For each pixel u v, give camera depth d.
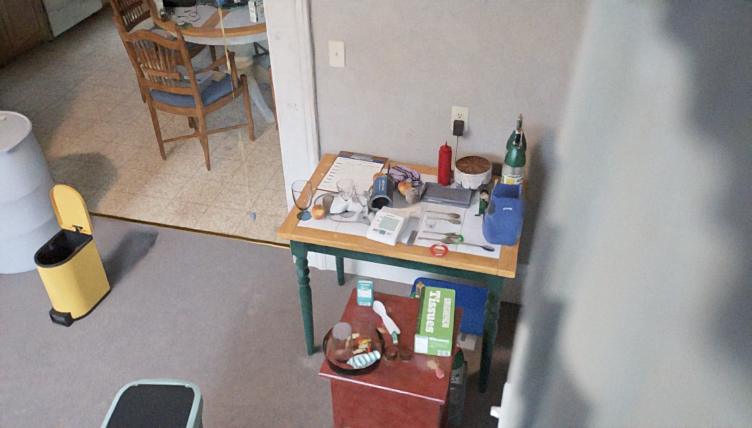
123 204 3.991
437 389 2.032
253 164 4.311
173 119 4.818
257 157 4.378
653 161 0.274
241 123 4.750
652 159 0.275
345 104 2.873
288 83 2.873
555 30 2.441
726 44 0.178
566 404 0.362
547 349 0.420
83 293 3.192
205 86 4.099
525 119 2.679
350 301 2.340
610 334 0.312
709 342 0.139
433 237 2.497
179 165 4.322
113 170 4.293
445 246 2.449
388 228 2.485
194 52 4.751
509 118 2.695
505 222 2.384
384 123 2.873
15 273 3.496
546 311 0.402
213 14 4.392
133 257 3.597
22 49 5.785
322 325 3.156
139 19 4.856
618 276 0.303
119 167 4.320
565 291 0.388
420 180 2.800
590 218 0.355
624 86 0.310
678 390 0.154
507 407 0.682
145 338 3.128
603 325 0.317
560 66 2.514
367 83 2.782
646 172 0.280
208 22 4.281
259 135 4.609
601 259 0.319
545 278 0.478
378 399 2.161
